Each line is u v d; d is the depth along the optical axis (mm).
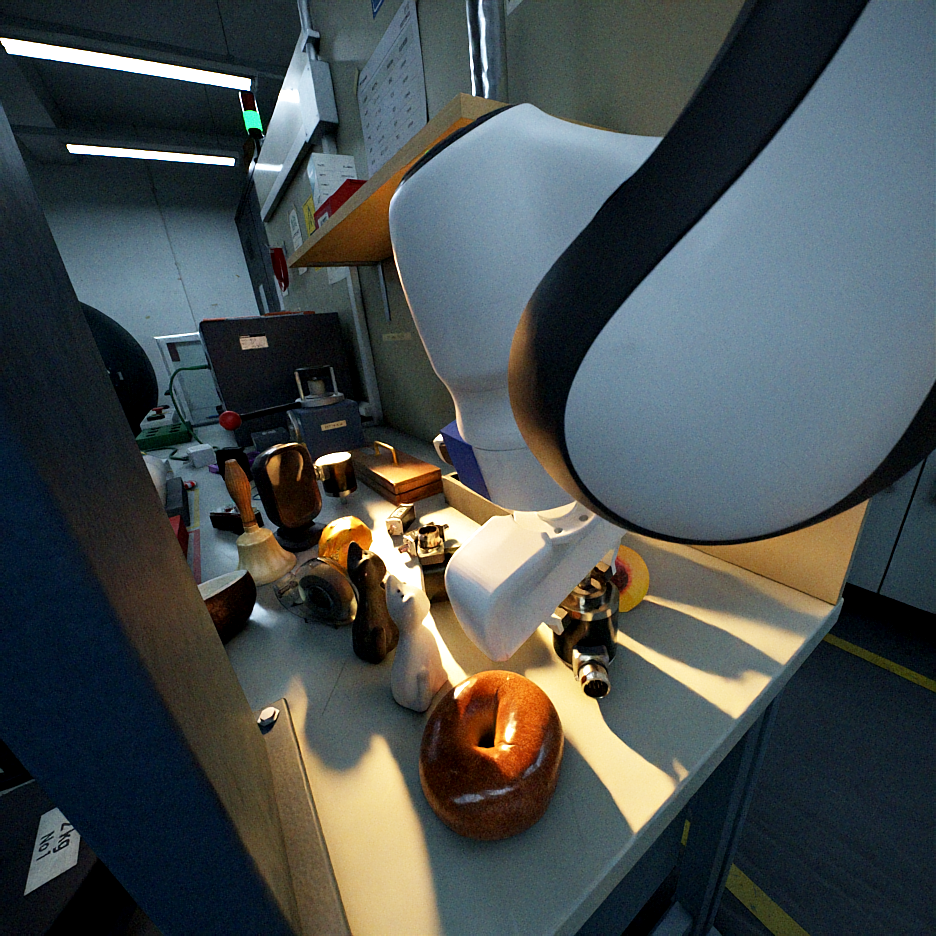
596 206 153
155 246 4233
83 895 166
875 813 876
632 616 404
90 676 110
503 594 238
